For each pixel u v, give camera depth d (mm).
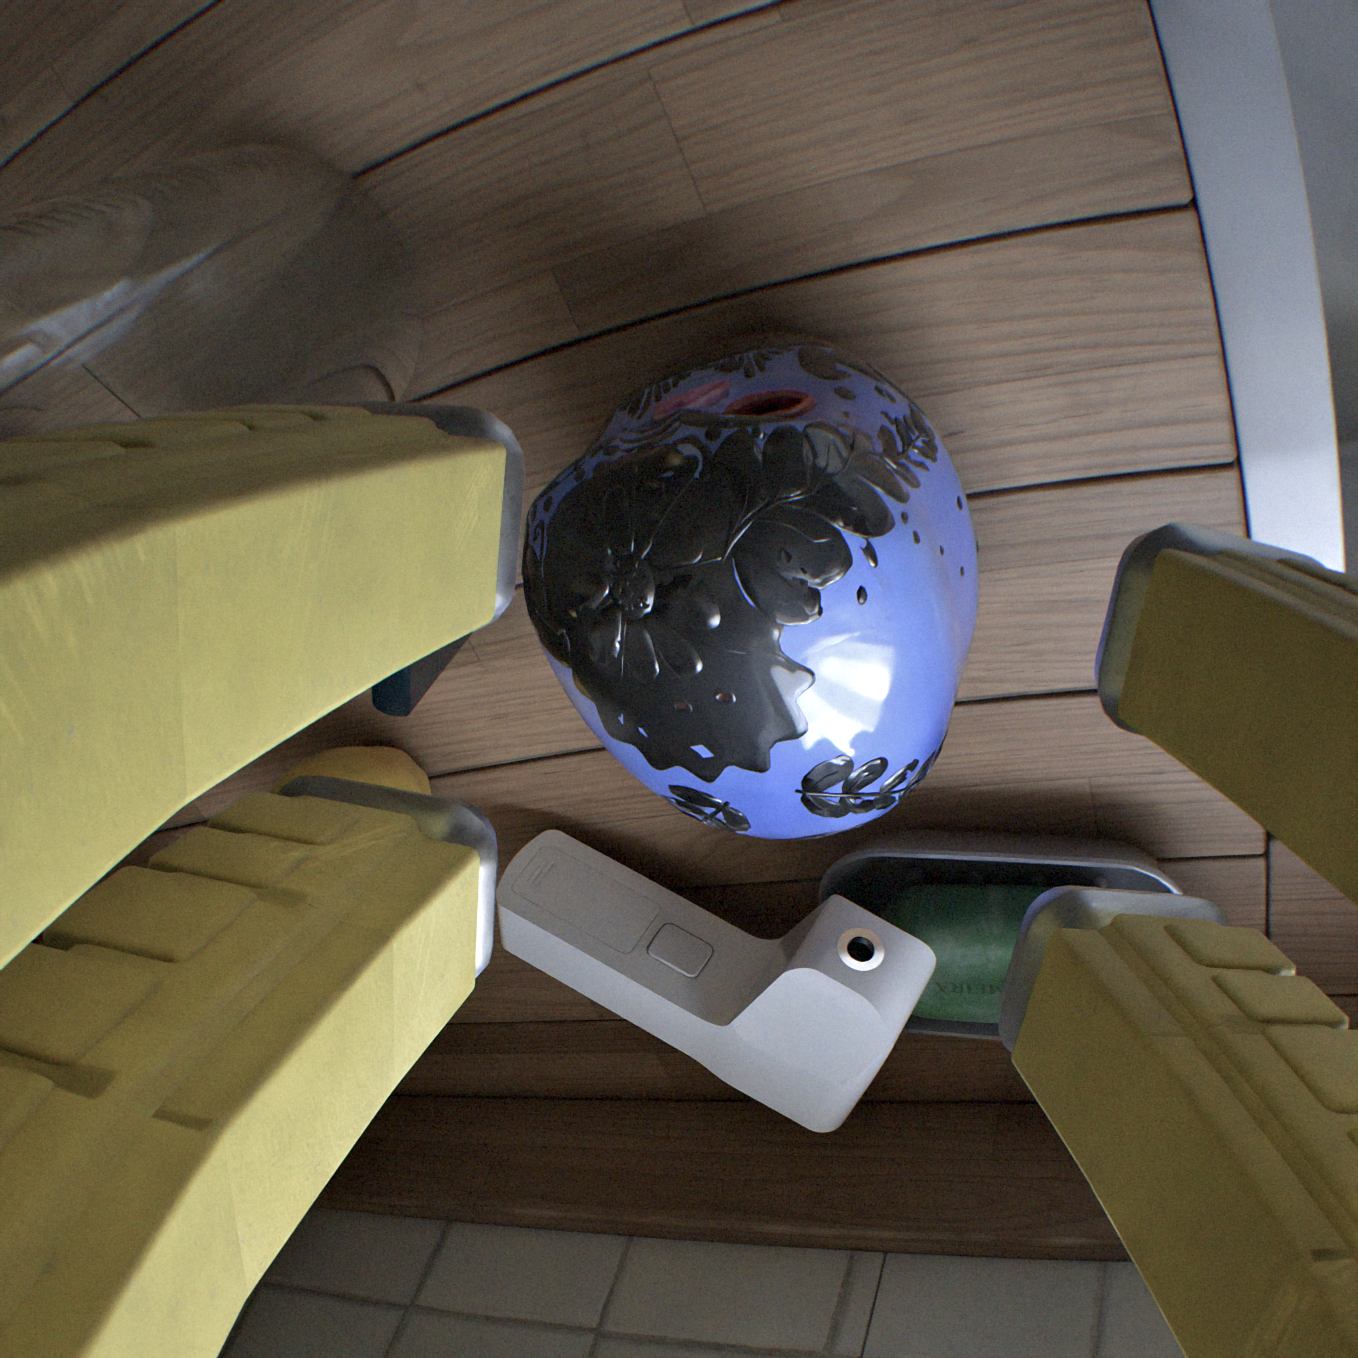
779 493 199
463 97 228
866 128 212
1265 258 218
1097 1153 78
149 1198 50
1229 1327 61
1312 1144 62
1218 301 231
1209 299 218
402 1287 542
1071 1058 82
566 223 251
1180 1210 67
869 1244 458
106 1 215
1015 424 261
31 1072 54
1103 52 181
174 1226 50
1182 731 67
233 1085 58
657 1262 498
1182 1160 67
